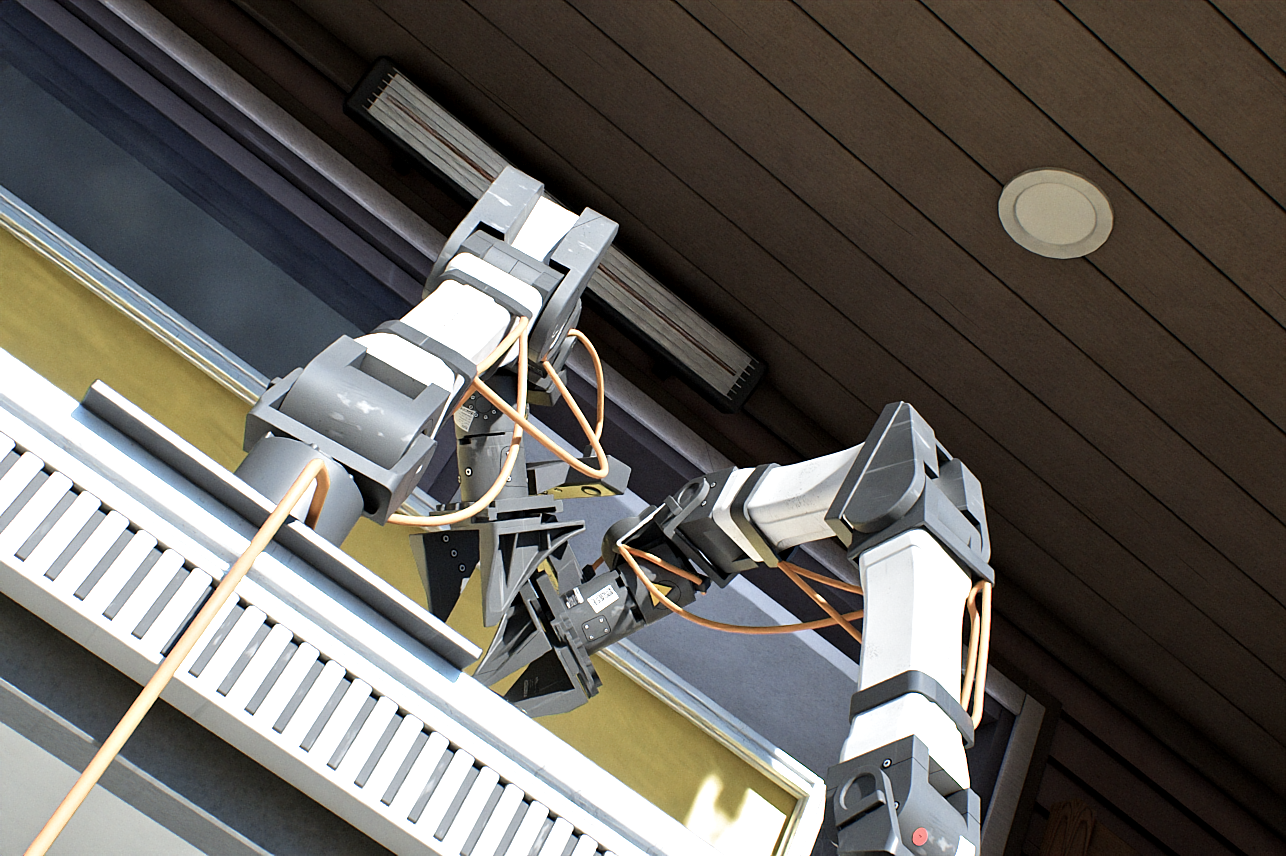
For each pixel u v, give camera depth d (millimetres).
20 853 979
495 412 1248
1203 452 2427
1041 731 2778
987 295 2371
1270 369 2248
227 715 557
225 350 1816
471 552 1297
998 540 2804
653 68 2312
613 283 2517
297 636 579
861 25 2101
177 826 601
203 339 1808
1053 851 2593
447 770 589
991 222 2261
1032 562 2810
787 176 2361
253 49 2480
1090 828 2617
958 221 2286
